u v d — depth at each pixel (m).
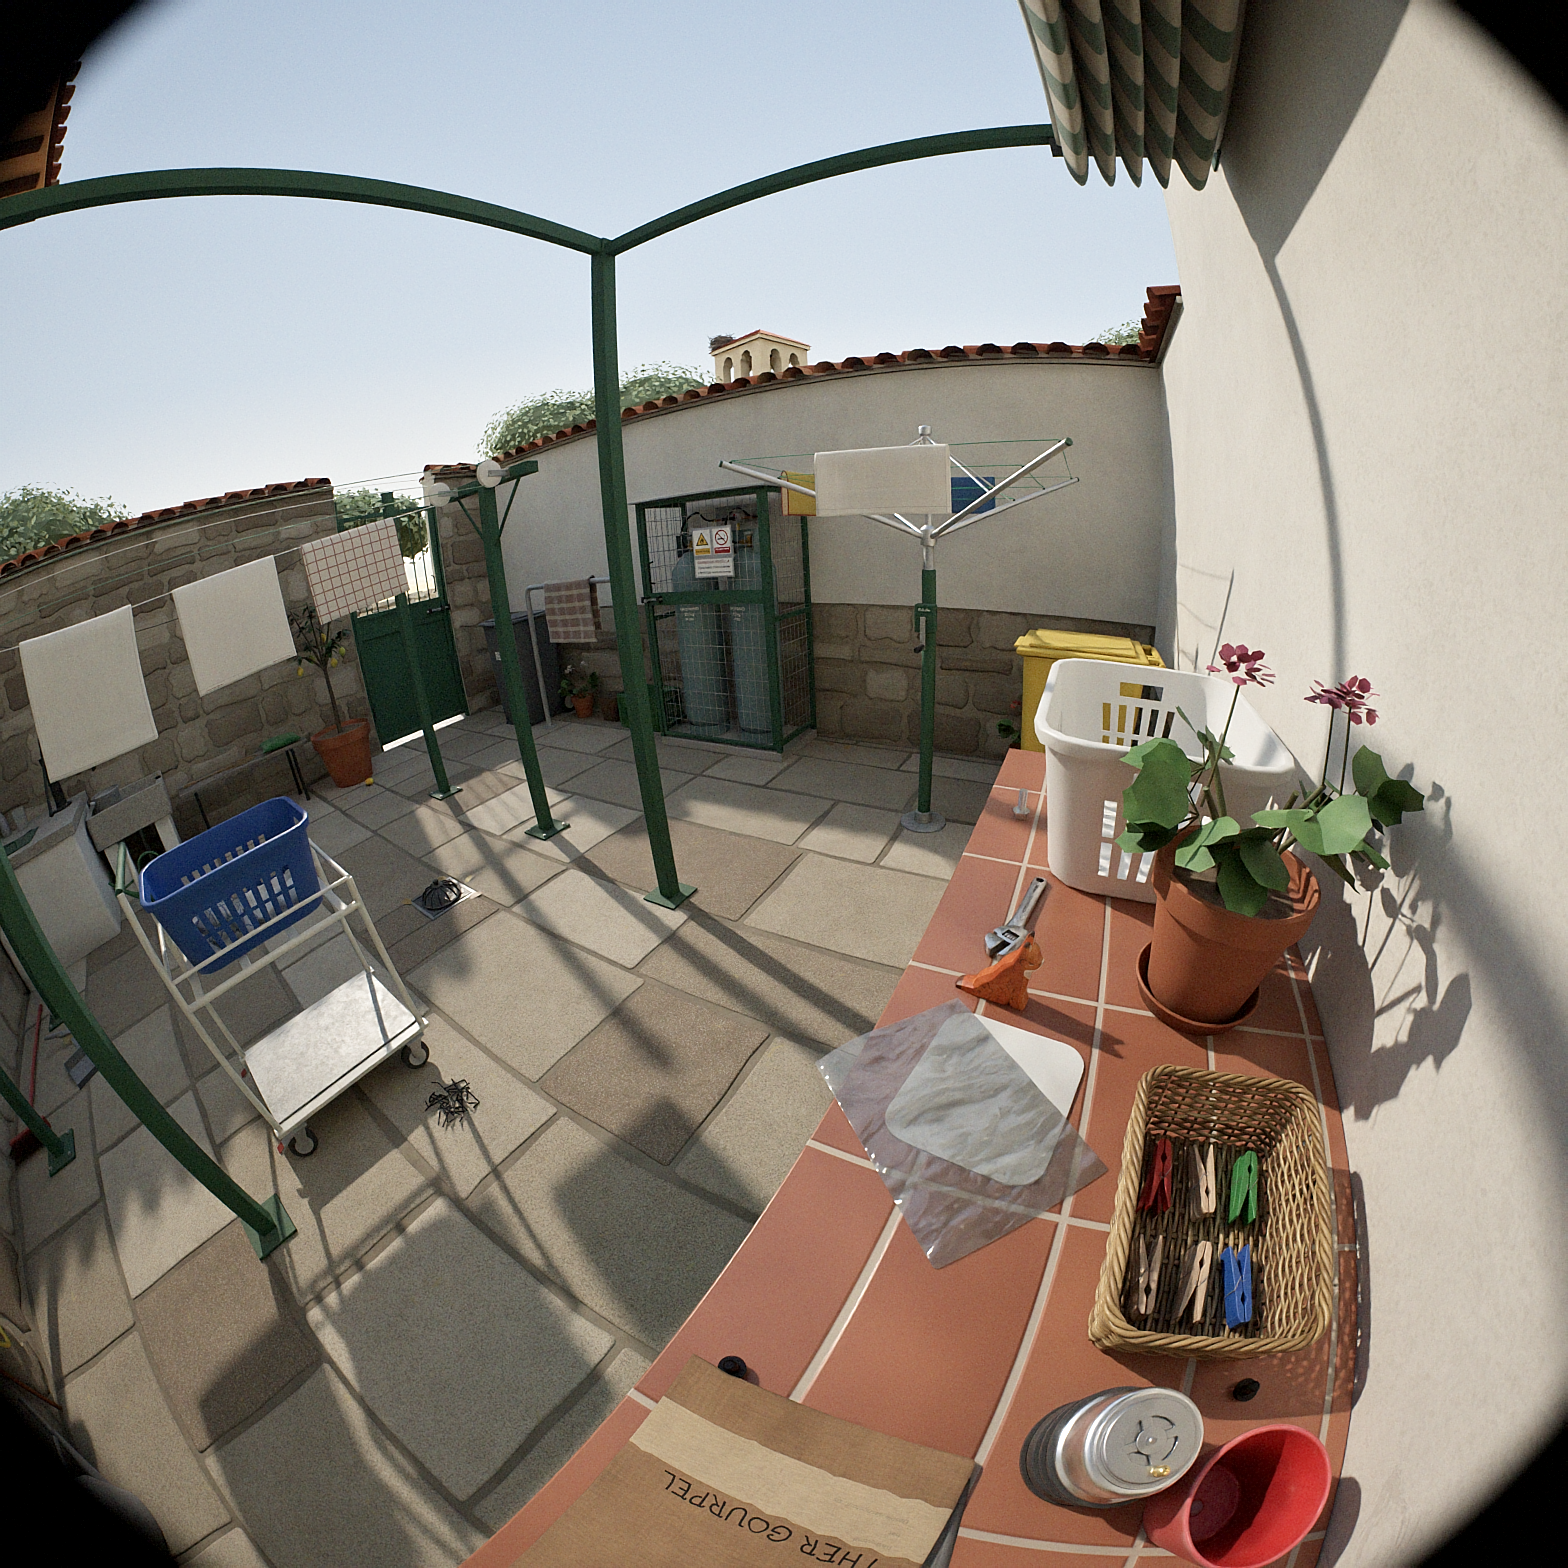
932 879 2.288
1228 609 1.206
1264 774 0.557
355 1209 0.902
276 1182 0.885
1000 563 2.929
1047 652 1.995
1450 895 0.278
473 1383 0.582
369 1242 0.829
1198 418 1.402
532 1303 0.796
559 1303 0.808
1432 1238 0.137
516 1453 0.457
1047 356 2.375
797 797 3.049
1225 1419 0.142
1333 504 0.549
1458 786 0.287
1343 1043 0.400
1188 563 1.759
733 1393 0.236
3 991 0.750
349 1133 1.114
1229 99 0.338
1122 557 2.595
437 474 4.116
